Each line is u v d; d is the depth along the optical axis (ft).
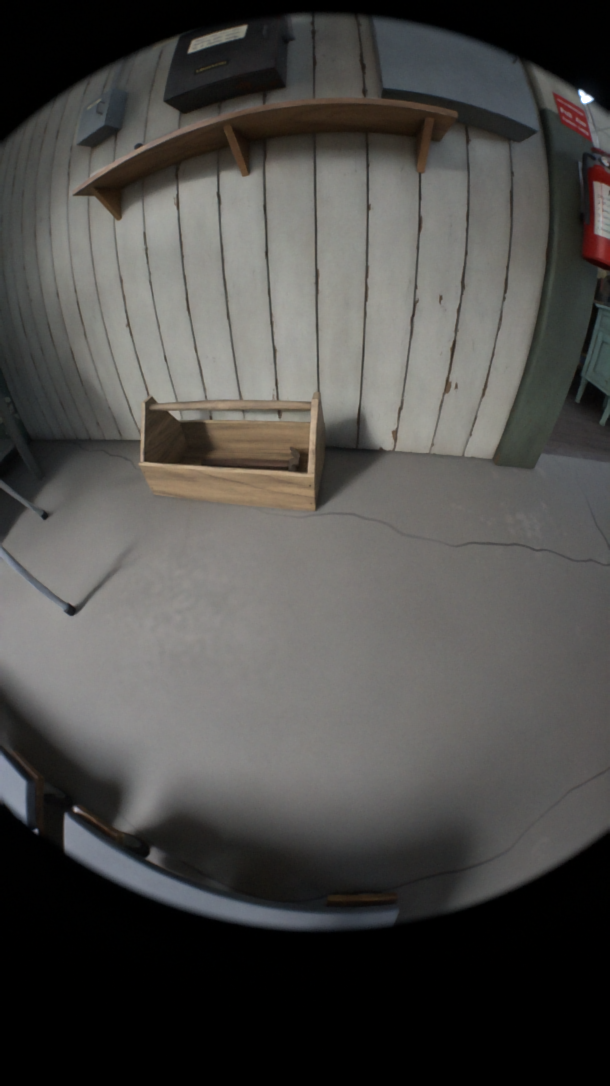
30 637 1.071
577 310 1.438
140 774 0.632
